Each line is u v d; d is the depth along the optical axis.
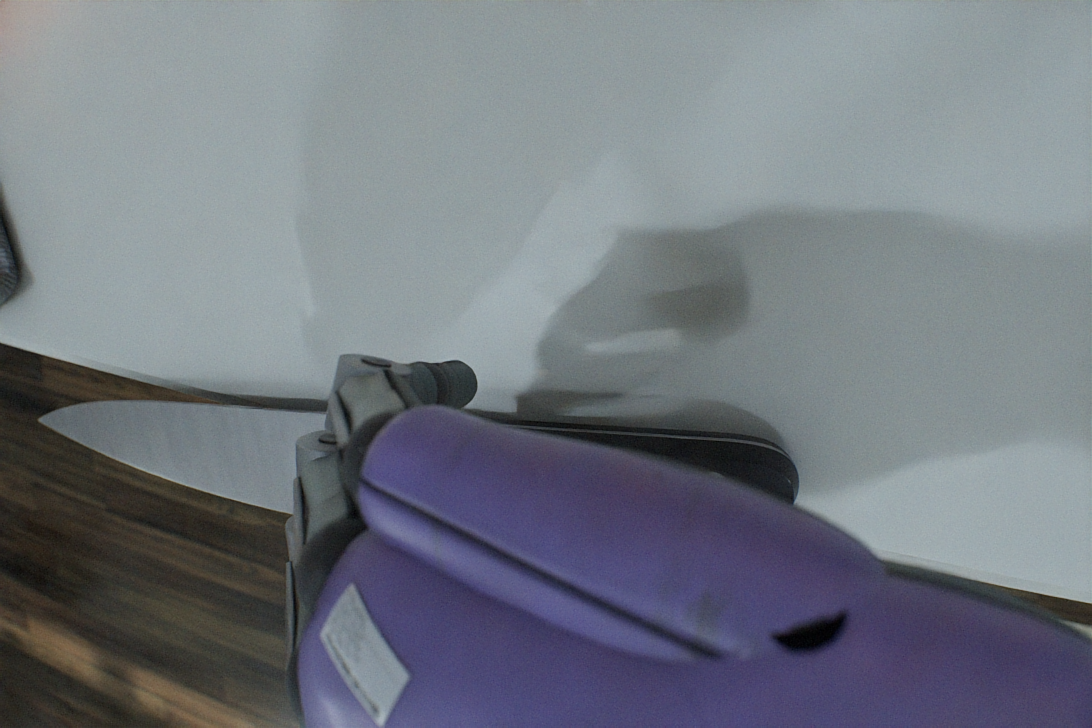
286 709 1.360
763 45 0.181
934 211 0.180
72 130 0.250
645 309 0.208
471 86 0.205
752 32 0.181
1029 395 0.185
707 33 0.184
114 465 1.314
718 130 0.190
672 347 0.209
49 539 1.443
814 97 0.181
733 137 0.189
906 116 0.176
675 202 0.198
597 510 0.068
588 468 0.073
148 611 1.403
